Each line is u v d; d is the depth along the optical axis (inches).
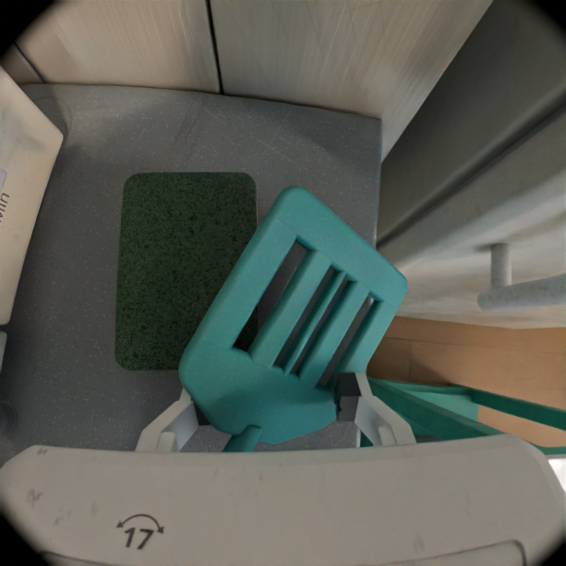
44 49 6.35
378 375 43.05
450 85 12.47
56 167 7.11
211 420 5.18
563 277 8.00
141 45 6.44
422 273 16.99
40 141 5.88
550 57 6.92
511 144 9.30
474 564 3.10
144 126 7.45
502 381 44.53
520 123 8.36
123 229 5.81
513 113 8.54
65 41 6.19
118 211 7.10
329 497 3.78
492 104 9.57
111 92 7.50
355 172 7.76
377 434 5.01
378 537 3.37
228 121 7.65
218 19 5.74
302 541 3.34
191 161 7.42
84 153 7.22
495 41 9.36
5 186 5.24
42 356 6.50
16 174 5.45
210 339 4.82
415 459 4.21
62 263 6.82
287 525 3.48
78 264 6.85
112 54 6.69
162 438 4.73
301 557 3.19
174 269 5.79
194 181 6.06
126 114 7.45
